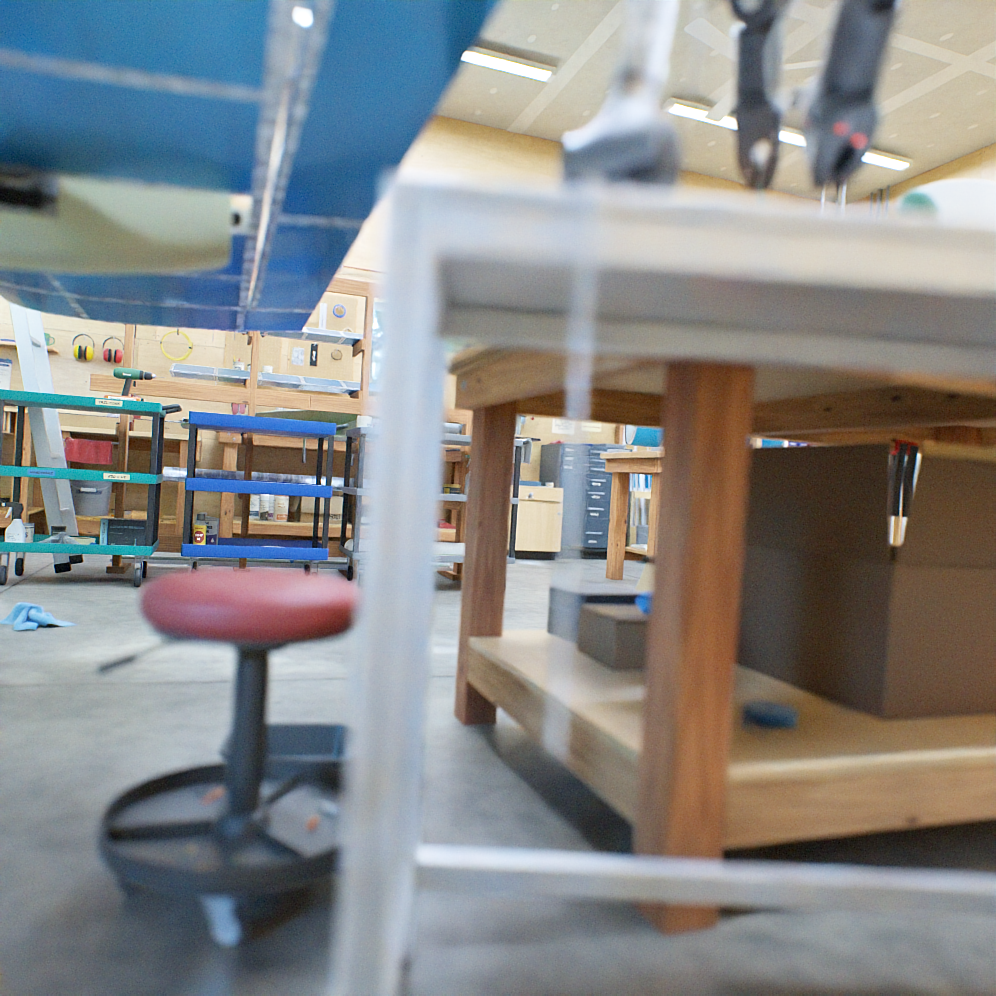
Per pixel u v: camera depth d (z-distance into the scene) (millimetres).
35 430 3948
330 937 1012
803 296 793
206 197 1305
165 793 1238
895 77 5643
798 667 1609
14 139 1054
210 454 6165
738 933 1082
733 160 7196
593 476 6725
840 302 807
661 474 1129
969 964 1043
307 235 1496
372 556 586
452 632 3113
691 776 1070
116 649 2481
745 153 1133
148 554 3711
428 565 937
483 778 1592
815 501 1573
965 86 5703
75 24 775
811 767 1137
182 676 2214
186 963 941
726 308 864
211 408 6156
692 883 955
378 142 1071
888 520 1403
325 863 1018
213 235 1315
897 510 2460
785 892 958
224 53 830
